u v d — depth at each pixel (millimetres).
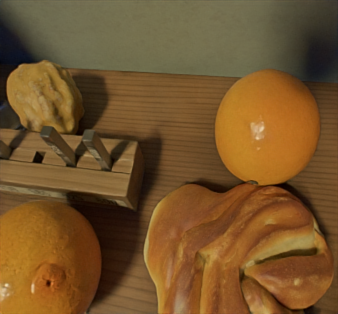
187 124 249
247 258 150
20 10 261
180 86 271
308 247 161
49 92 209
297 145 154
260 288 140
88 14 253
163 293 152
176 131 246
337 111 242
